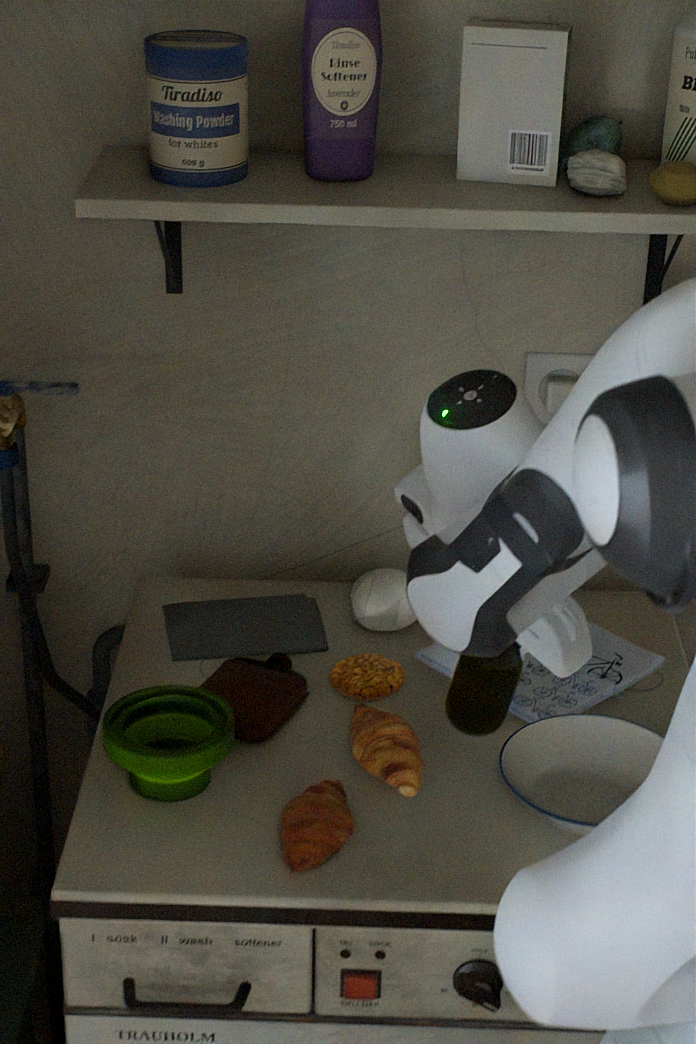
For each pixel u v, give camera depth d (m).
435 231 1.825
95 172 1.695
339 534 1.994
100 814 1.529
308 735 1.647
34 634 1.962
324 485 1.965
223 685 1.658
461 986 1.442
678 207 1.627
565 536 1.070
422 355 1.890
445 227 1.617
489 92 1.654
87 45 1.745
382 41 1.736
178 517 1.989
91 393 1.920
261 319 1.875
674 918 0.962
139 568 2.021
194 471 1.961
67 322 1.882
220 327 1.880
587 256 1.833
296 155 1.769
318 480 1.963
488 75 1.647
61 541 2.007
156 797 1.544
